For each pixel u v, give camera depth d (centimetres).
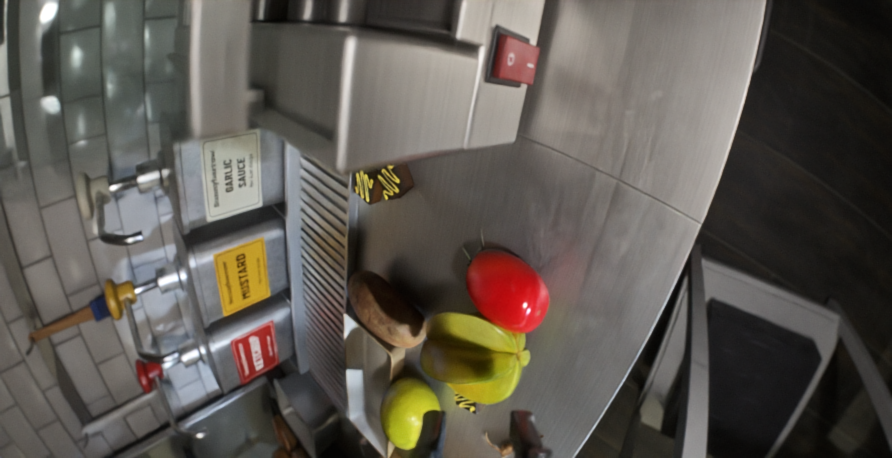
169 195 36.3
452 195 30.8
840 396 61.1
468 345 27.2
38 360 30.1
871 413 50.5
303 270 51.6
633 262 21.9
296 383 62.5
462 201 30.2
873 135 44.9
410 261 36.6
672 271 20.2
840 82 49.7
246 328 49.7
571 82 21.7
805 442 71.2
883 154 43.2
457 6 14.0
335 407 61.3
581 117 21.9
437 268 34.2
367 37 11.1
